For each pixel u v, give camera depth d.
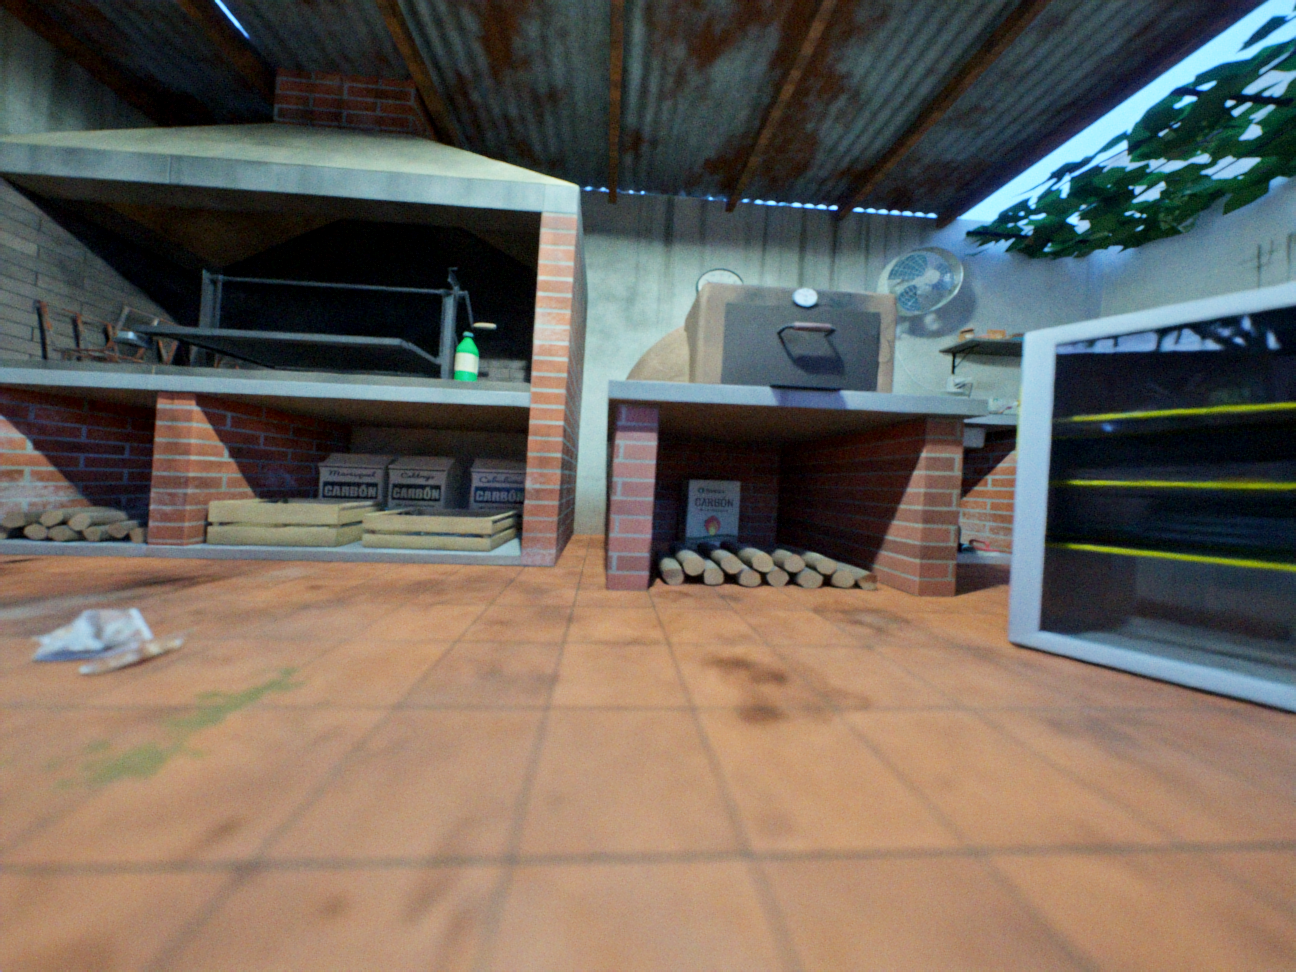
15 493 1.292
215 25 1.315
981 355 2.223
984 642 0.768
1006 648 0.742
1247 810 0.371
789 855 0.310
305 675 0.555
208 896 0.265
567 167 1.949
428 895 0.271
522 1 1.256
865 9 1.249
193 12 1.263
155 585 0.943
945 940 0.255
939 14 1.254
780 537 1.934
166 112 1.700
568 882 0.283
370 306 1.897
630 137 1.763
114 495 1.553
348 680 0.545
